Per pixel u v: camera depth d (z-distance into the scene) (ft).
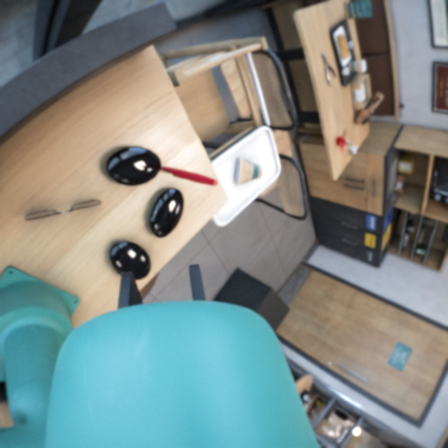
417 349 6.381
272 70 2.816
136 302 0.300
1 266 0.877
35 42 0.985
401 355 6.500
